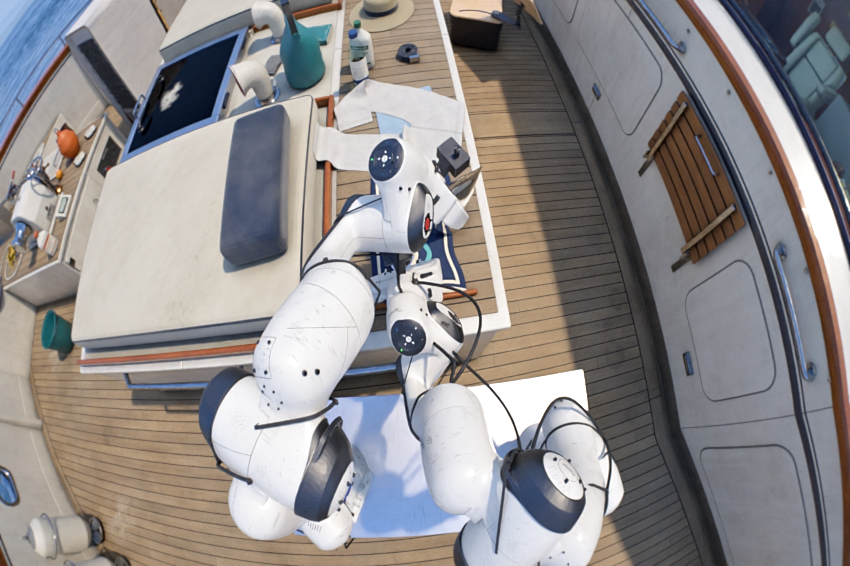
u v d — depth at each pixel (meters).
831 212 0.534
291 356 0.315
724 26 0.783
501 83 2.054
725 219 0.922
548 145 1.891
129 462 1.277
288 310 0.346
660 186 1.335
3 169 1.195
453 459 0.391
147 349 0.902
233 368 0.371
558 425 0.610
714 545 1.122
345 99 1.191
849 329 0.454
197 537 1.196
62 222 1.264
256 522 0.334
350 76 1.259
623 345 1.520
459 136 1.147
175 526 1.199
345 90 1.232
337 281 0.388
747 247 0.859
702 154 0.994
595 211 1.753
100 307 0.821
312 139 1.047
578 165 1.850
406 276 0.748
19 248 0.998
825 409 0.497
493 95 2.014
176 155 1.011
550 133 1.920
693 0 0.847
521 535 0.330
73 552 0.801
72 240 1.312
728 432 0.969
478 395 0.991
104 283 0.849
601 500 0.440
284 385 0.310
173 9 2.262
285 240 0.847
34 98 1.316
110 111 2.198
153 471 1.279
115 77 1.443
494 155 1.858
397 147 0.525
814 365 0.559
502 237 1.696
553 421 0.623
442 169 0.704
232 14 1.329
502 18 1.906
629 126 1.484
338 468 0.332
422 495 0.900
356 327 0.386
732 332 0.957
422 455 0.439
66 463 1.198
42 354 1.419
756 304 0.828
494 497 0.368
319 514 0.314
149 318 0.814
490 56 2.146
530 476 0.346
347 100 1.190
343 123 1.166
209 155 1.000
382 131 1.154
